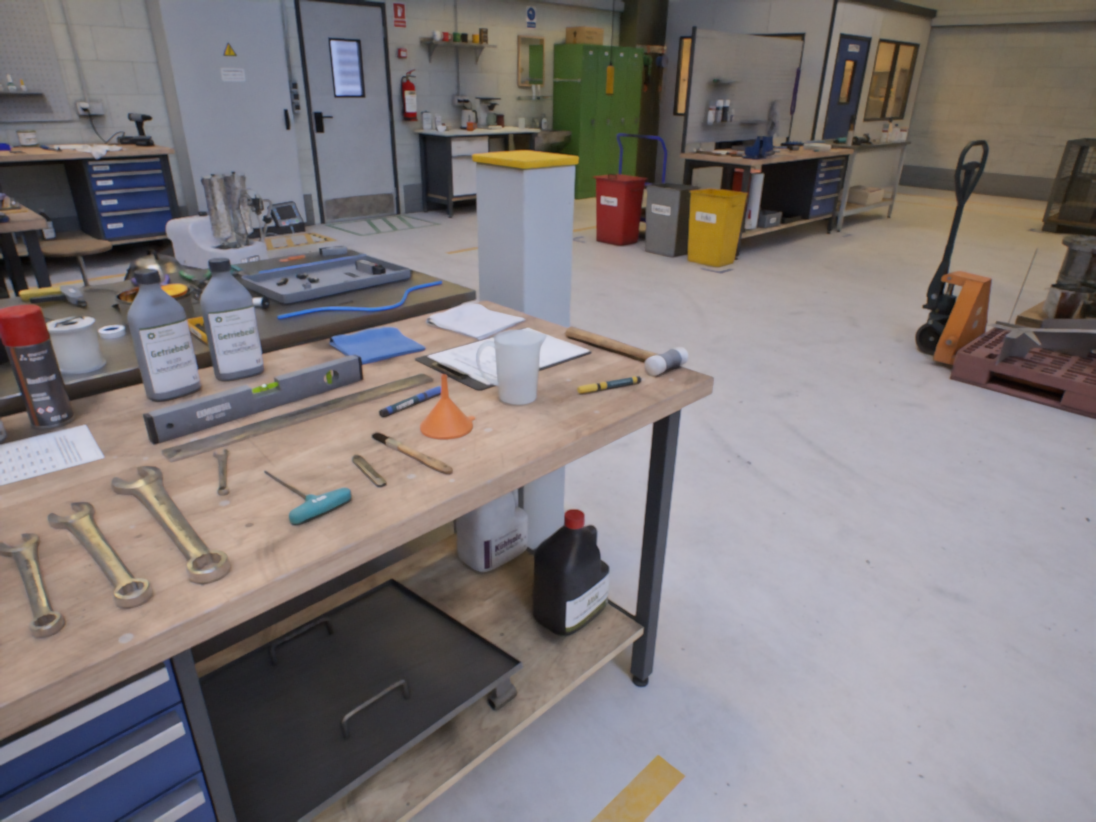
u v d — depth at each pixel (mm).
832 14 8514
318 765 1303
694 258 6177
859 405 3488
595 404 1329
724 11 9451
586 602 1701
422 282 2017
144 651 758
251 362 1402
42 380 1161
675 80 10271
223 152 6237
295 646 1643
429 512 998
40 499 995
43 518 953
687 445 3063
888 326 4656
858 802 1551
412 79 7626
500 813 1509
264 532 935
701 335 4406
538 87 8788
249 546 907
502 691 1497
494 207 1909
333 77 7022
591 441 1225
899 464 2949
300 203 6880
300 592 881
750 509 2612
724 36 6251
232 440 1157
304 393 1323
